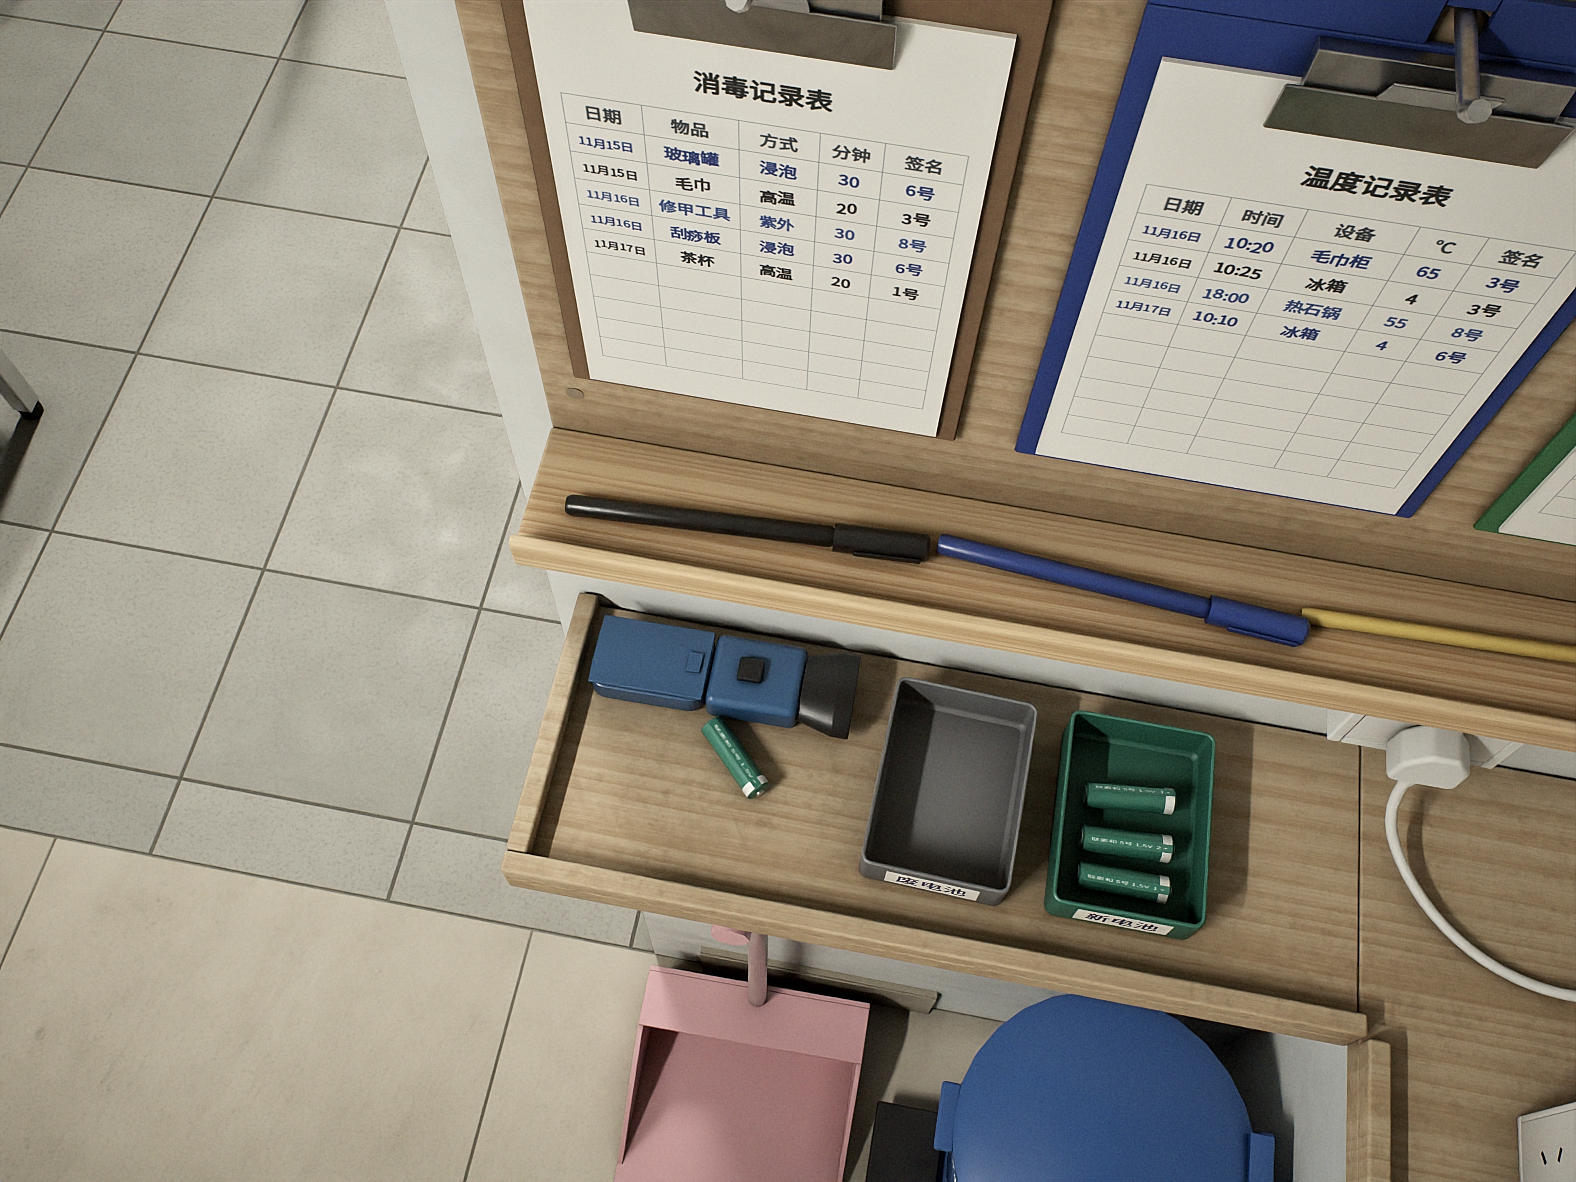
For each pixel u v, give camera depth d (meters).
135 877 1.742
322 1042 1.660
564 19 0.439
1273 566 0.638
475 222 0.564
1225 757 0.820
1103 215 0.472
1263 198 0.450
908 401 0.582
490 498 1.990
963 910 0.778
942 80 0.432
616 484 0.649
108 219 2.195
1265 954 0.770
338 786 1.799
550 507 0.643
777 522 0.631
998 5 0.407
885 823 0.796
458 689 1.861
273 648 1.881
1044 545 0.640
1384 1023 0.756
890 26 0.411
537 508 0.643
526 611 1.913
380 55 2.361
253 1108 1.626
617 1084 1.646
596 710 0.825
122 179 2.231
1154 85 0.419
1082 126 0.447
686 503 0.646
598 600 0.848
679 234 0.517
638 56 0.446
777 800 0.803
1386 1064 0.733
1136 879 0.769
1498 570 0.624
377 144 2.274
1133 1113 1.285
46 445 2.012
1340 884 0.789
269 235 2.188
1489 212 0.438
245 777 1.801
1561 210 0.432
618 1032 1.672
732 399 0.605
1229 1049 1.569
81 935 1.709
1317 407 0.537
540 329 0.597
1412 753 0.712
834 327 0.549
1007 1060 1.310
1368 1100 0.725
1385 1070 0.731
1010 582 0.631
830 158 0.470
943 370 0.560
